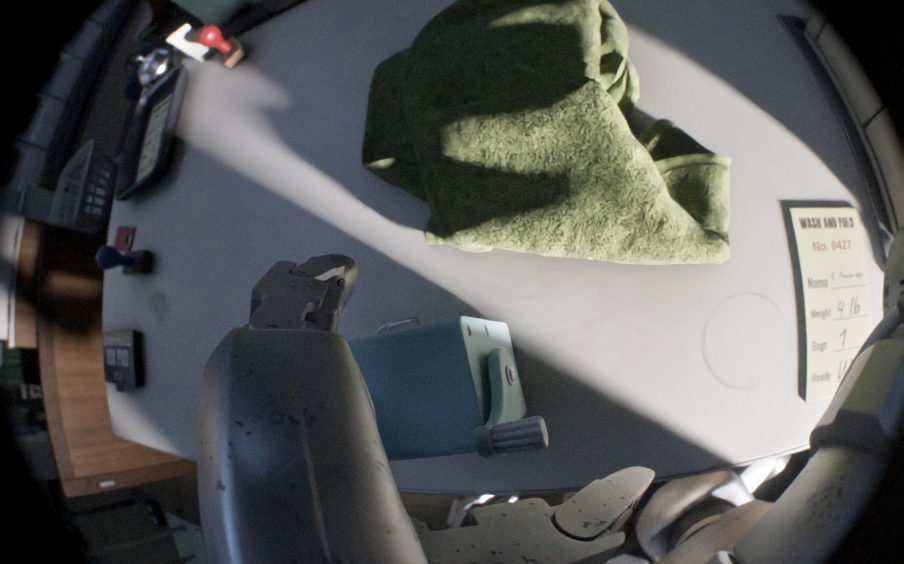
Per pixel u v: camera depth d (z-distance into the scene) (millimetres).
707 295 231
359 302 303
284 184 342
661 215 208
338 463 64
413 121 280
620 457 235
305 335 92
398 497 68
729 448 213
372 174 314
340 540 53
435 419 169
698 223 226
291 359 82
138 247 416
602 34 230
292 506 54
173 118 403
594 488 105
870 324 183
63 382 888
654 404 234
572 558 77
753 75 229
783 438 200
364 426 74
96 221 1295
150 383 380
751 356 217
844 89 184
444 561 72
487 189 255
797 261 212
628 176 209
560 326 258
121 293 421
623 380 242
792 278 212
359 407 78
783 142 220
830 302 198
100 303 1121
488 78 250
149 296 394
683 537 302
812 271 206
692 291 235
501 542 80
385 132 310
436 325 176
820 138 208
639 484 110
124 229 433
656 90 254
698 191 222
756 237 223
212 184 377
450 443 166
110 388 416
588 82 200
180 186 399
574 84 204
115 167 1382
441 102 265
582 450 244
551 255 245
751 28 229
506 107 231
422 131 272
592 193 223
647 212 210
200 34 342
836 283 198
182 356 363
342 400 77
